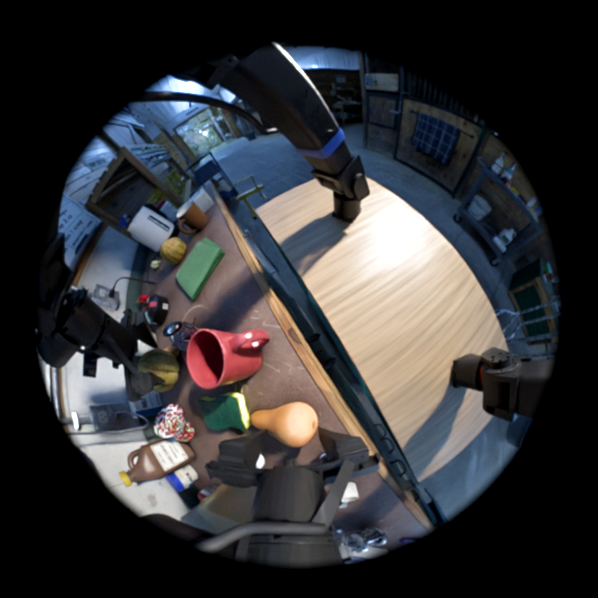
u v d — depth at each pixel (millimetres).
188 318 309
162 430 163
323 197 314
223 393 237
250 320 261
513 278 518
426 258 214
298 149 123
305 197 328
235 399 202
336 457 89
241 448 91
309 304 1181
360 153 1678
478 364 100
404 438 145
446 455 95
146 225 323
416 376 173
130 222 270
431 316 190
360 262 247
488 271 741
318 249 274
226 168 2861
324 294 248
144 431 186
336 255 262
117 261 358
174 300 346
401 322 203
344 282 245
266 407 212
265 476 63
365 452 80
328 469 76
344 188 174
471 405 113
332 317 235
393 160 1468
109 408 120
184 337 216
